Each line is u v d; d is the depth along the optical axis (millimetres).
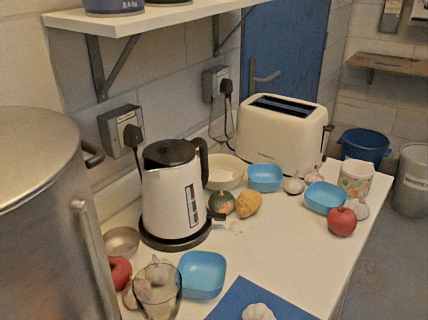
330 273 738
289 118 960
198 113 1123
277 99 1089
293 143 974
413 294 1729
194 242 797
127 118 815
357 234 837
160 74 927
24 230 317
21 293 336
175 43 940
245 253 789
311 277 730
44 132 390
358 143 2427
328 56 2041
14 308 338
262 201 950
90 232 398
